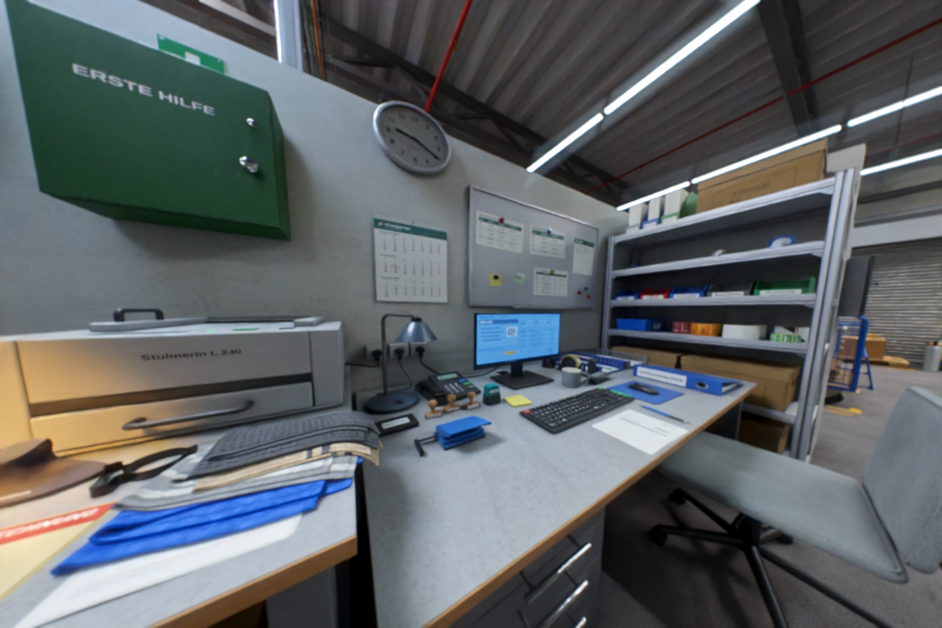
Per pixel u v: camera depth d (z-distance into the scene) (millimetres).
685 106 3154
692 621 642
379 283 895
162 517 213
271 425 361
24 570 179
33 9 420
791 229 1196
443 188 1000
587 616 554
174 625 153
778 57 2173
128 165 489
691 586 724
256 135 584
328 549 197
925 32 2366
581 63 2705
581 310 1585
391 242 904
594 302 1622
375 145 851
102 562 181
